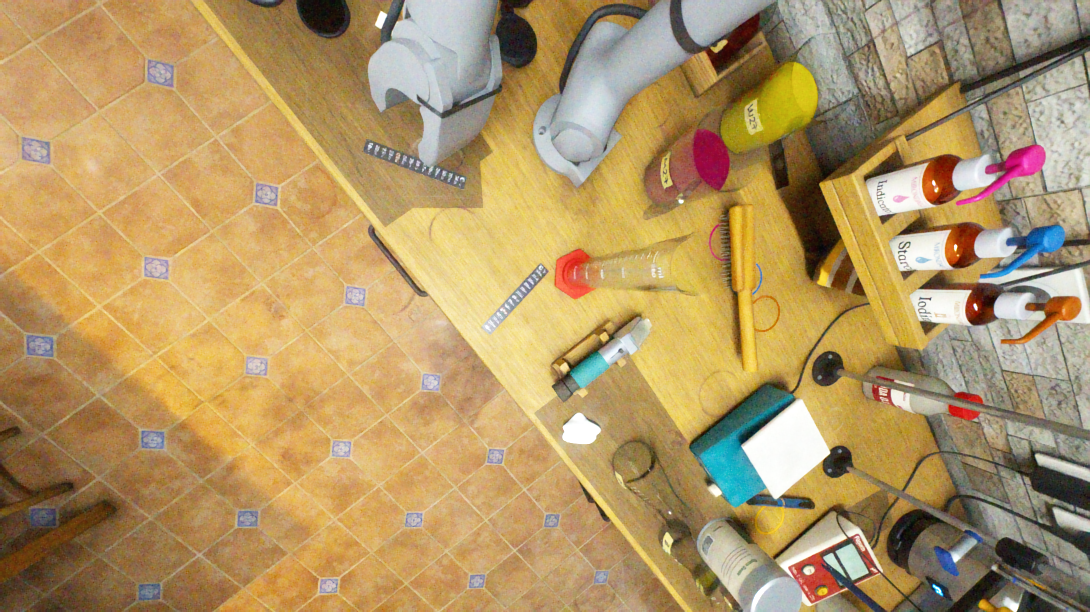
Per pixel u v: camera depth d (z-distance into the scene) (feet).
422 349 4.366
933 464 2.303
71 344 3.629
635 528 1.891
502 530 4.980
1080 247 1.248
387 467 4.503
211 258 3.764
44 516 3.812
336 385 4.222
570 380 1.516
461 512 4.809
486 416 4.671
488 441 4.731
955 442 2.215
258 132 3.678
